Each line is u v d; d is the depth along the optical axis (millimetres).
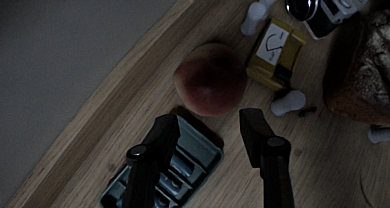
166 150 87
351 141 242
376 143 244
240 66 185
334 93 222
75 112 174
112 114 212
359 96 182
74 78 146
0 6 71
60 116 156
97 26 134
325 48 278
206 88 173
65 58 125
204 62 177
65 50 121
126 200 52
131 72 193
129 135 228
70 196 204
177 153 222
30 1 82
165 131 93
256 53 228
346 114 232
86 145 197
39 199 167
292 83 259
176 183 205
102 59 164
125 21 159
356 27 248
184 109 240
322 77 265
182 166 205
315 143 239
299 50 243
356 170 232
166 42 222
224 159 228
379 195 224
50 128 152
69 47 123
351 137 244
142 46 193
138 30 186
